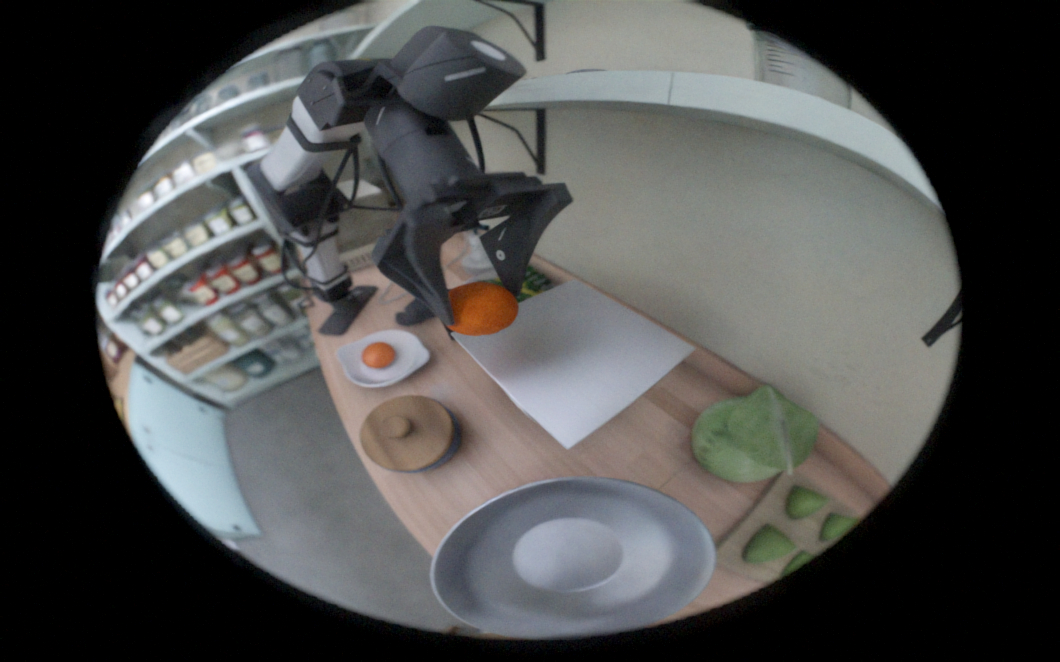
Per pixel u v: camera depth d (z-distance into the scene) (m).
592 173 0.404
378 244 0.152
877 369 0.201
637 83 0.122
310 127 0.148
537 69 0.316
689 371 0.460
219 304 0.811
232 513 0.506
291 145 0.184
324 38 0.348
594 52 0.236
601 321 0.322
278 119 0.683
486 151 0.569
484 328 0.211
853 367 0.233
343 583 0.455
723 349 0.409
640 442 0.363
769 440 0.228
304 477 0.893
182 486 0.350
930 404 0.108
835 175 0.160
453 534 0.198
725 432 0.269
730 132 0.216
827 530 0.141
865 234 0.167
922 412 0.121
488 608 0.136
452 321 0.200
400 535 0.743
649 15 0.134
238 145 0.650
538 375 0.265
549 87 0.167
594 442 0.368
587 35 0.214
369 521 0.776
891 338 0.177
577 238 0.533
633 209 0.392
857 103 0.071
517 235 0.203
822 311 0.249
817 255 0.226
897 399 0.172
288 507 0.745
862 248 0.177
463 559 0.202
